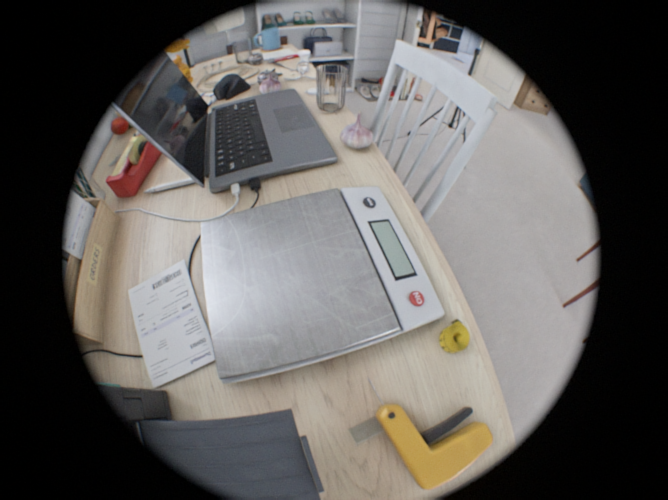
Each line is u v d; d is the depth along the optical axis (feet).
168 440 0.491
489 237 4.079
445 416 0.737
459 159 1.560
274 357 0.742
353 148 1.398
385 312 0.824
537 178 5.152
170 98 1.008
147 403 0.577
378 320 0.810
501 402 0.743
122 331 0.834
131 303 0.886
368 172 1.298
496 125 6.326
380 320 0.810
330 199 1.051
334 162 1.307
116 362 0.762
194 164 1.097
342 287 0.864
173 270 0.979
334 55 5.458
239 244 0.935
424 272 0.958
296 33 5.096
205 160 1.265
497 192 4.686
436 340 0.883
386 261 0.941
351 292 0.856
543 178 5.199
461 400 0.764
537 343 3.101
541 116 7.851
